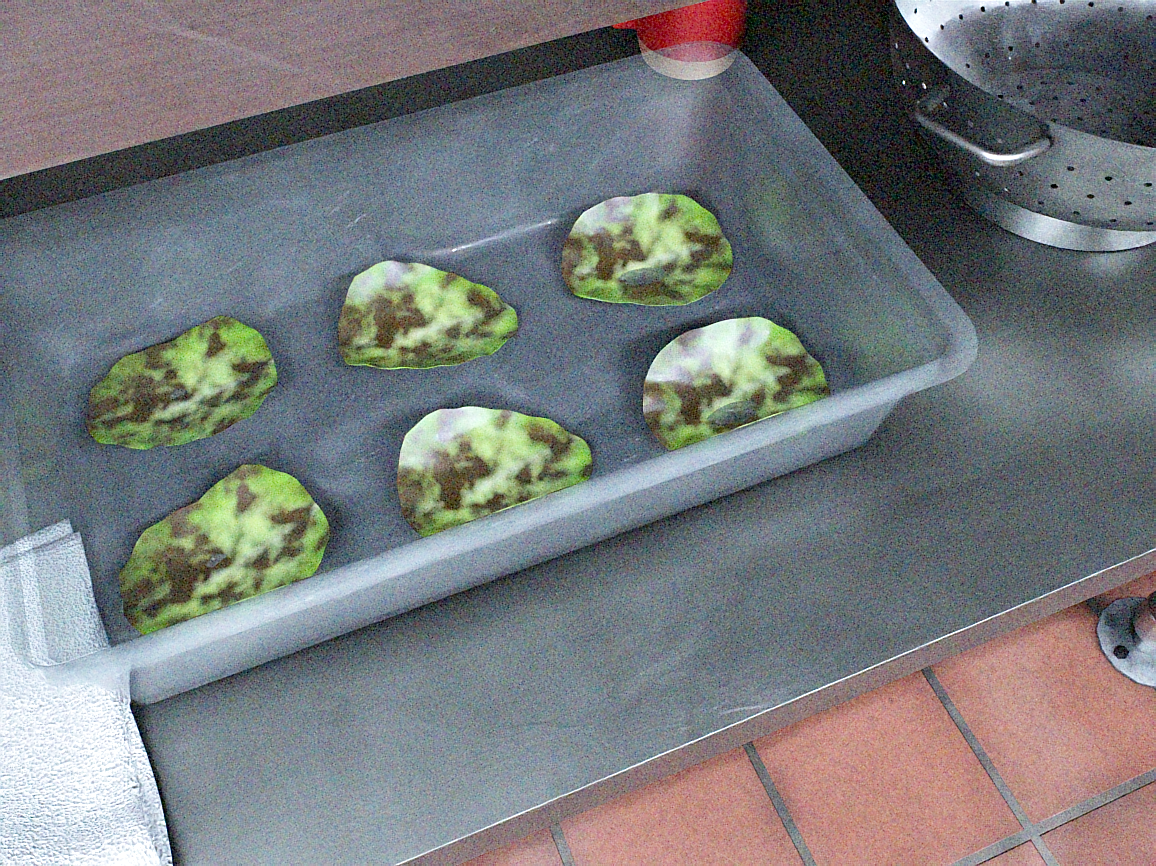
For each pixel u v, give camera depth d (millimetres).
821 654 597
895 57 748
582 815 804
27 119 142
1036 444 679
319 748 569
